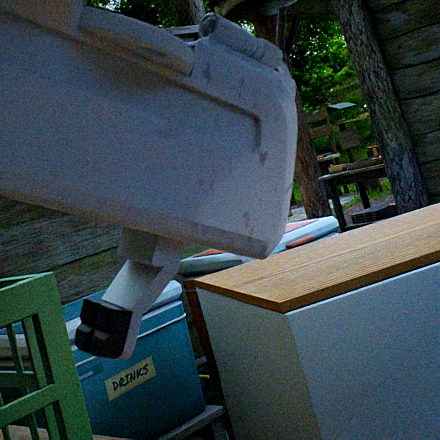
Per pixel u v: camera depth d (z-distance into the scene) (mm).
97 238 2627
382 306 1512
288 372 1529
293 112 328
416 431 1486
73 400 554
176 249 295
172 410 2043
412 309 1525
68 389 553
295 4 7216
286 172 324
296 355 1466
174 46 265
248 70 309
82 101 257
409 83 4776
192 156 290
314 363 1463
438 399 1507
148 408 1996
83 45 260
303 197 6764
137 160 272
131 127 271
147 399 2000
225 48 320
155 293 289
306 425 1501
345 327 1488
